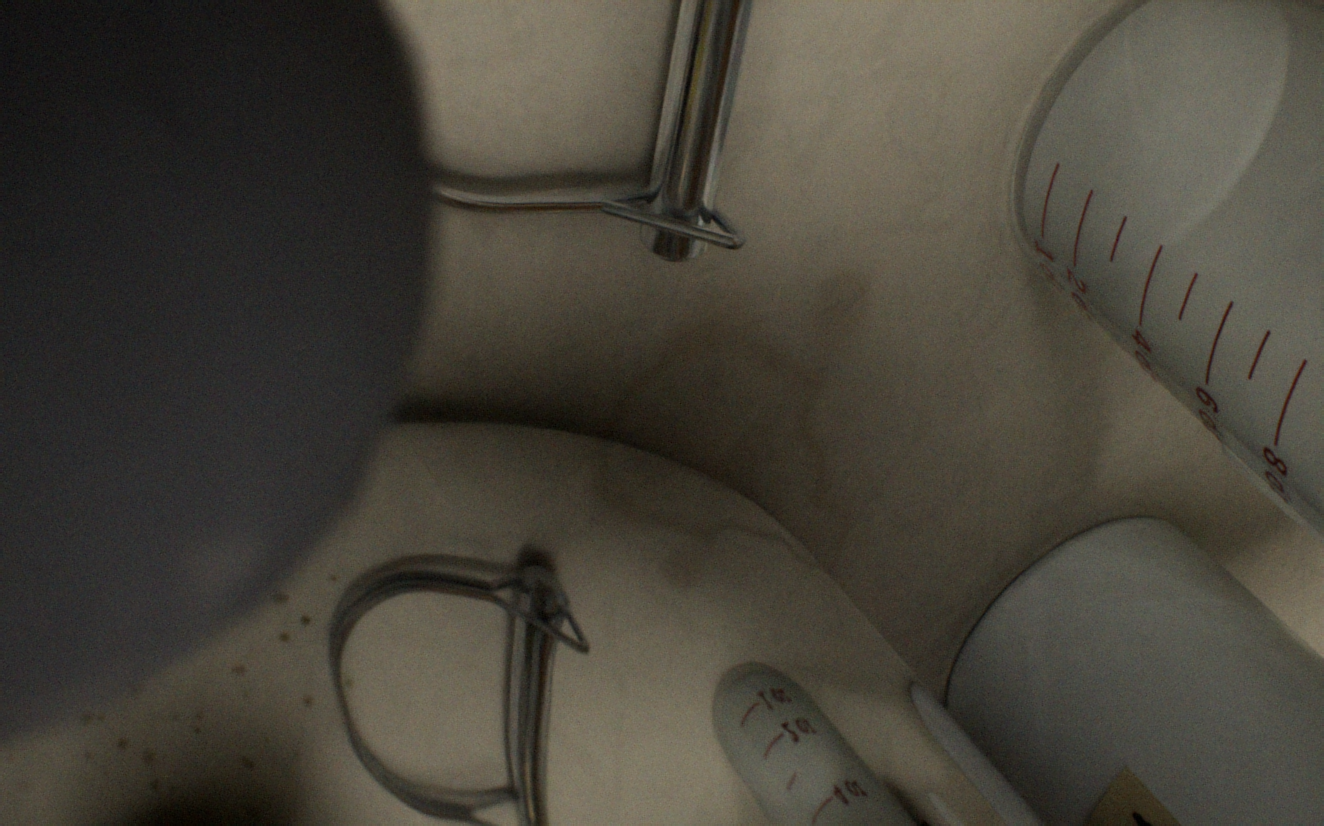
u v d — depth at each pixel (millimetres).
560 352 263
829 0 248
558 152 239
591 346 265
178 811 183
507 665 206
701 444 292
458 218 237
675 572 238
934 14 260
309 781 186
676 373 278
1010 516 356
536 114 233
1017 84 278
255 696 196
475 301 248
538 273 251
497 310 251
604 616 220
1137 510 381
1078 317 326
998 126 282
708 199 240
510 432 253
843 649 249
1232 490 398
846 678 239
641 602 226
